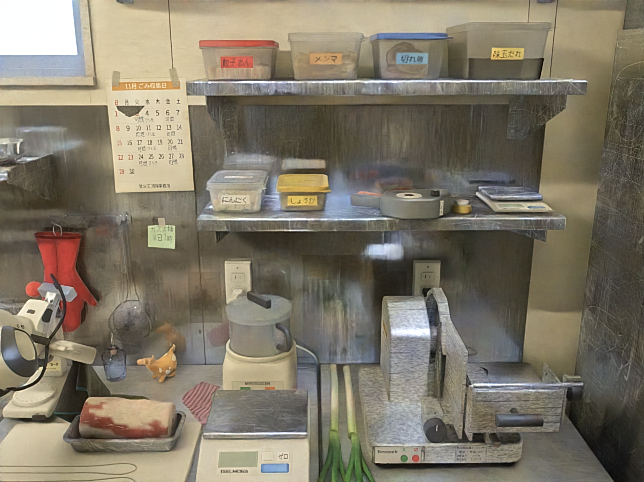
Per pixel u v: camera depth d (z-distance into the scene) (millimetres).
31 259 1740
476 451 1344
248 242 1733
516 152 1671
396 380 1485
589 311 1596
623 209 1419
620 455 1438
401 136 1656
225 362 1574
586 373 1615
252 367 1545
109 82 1609
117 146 1653
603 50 1601
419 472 1352
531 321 1811
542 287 1782
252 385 1551
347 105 1632
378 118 1642
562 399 1270
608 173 1490
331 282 1769
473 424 1284
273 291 1775
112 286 1765
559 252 1753
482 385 1258
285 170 1678
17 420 1549
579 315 1807
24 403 1530
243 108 1631
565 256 1756
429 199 1418
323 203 1590
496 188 1621
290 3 1561
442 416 1327
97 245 1731
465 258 1754
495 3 1566
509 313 1802
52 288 1391
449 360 1384
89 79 1586
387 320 1508
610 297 1483
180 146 1656
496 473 1348
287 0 1559
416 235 1733
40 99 1620
